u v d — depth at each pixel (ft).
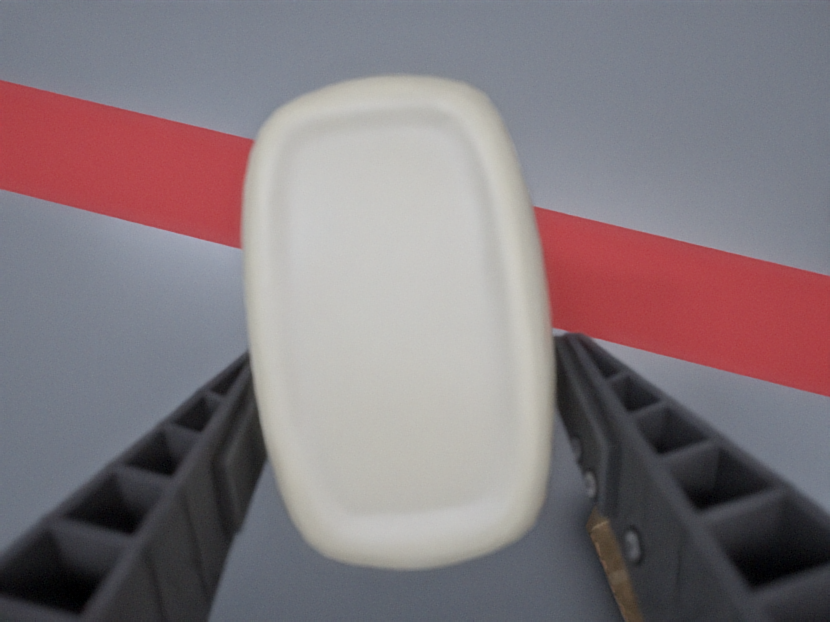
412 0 0.754
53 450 0.789
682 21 0.729
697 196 0.728
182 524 0.224
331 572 0.761
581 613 0.737
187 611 0.225
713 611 0.173
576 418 0.298
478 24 0.748
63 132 0.788
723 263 0.725
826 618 0.172
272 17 0.768
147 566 0.196
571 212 0.739
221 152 0.772
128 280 0.781
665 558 0.208
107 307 0.783
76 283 0.787
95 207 0.784
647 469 0.222
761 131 0.722
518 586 0.743
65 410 0.787
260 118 0.768
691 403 0.728
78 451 0.786
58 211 0.789
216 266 0.772
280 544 0.766
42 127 0.790
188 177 0.775
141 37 0.781
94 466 0.784
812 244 0.717
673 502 0.200
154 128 0.778
